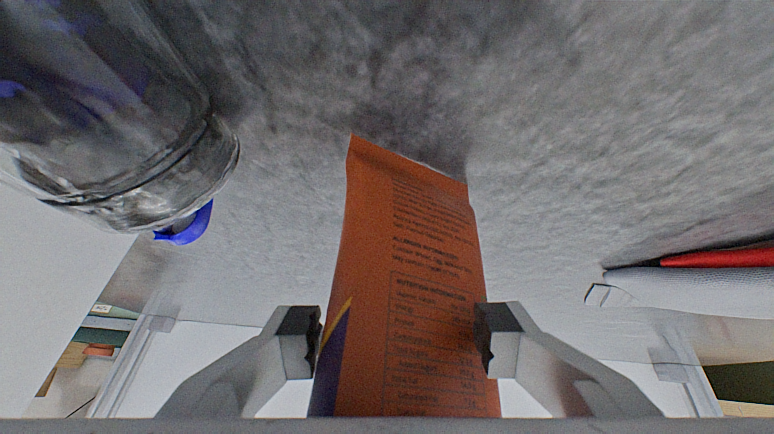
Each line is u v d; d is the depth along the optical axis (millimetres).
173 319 767
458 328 99
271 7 97
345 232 107
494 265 266
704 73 103
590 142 134
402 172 144
